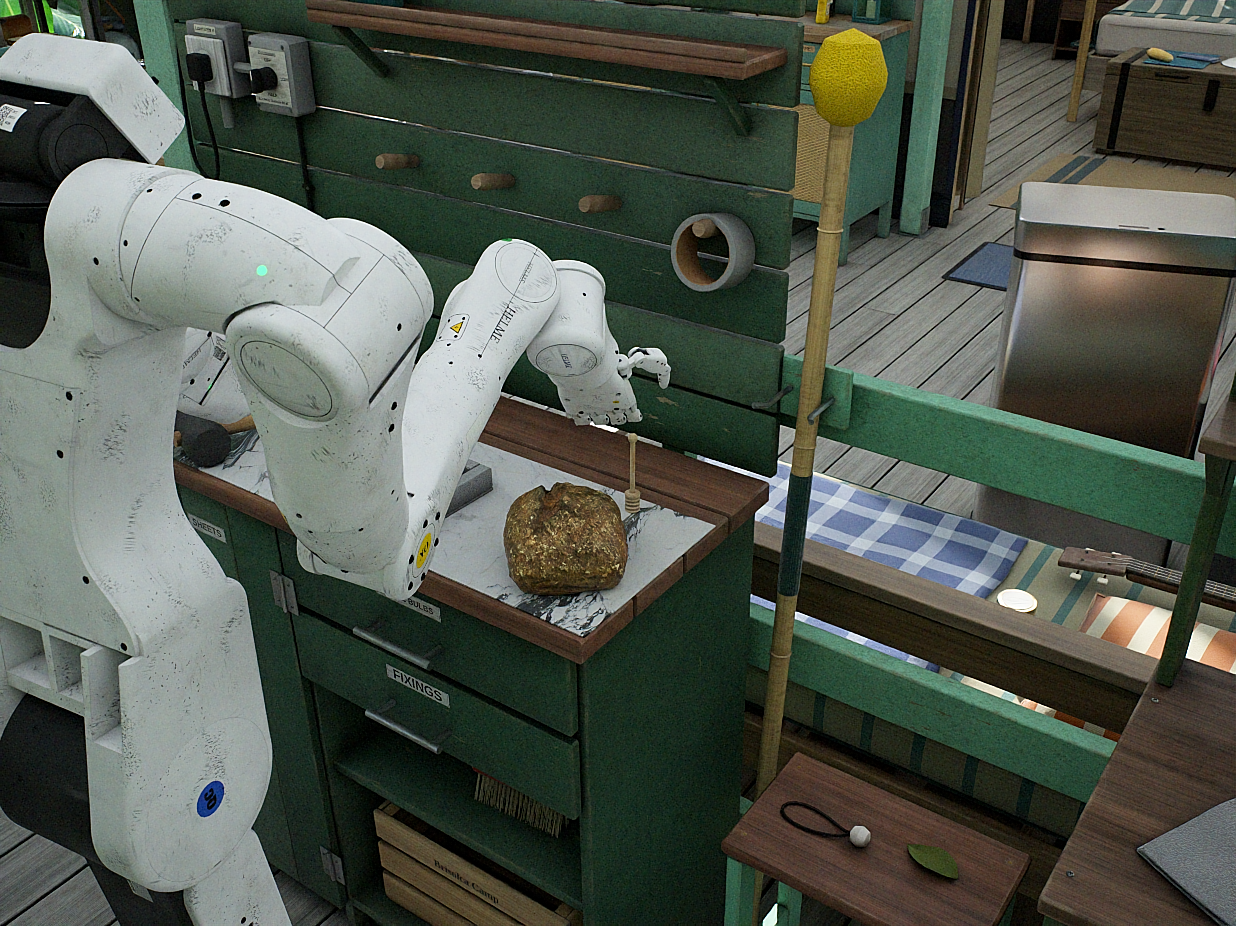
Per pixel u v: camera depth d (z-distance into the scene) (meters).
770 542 1.857
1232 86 5.678
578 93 1.556
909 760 1.910
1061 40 8.182
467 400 1.056
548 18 1.536
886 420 1.539
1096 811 1.187
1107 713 1.633
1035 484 1.454
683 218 1.540
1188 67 5.791
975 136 5.175
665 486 1.622
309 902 2.097
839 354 4.058
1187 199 2.619
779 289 1.500
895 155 4.908
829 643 1.759
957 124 4.967
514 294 1.121
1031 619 1.682
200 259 0.723
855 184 4.667
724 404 1.626
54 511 0.860
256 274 0.717
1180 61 5.906
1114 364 2.594
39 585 0.899
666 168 1.525
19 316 0.819
